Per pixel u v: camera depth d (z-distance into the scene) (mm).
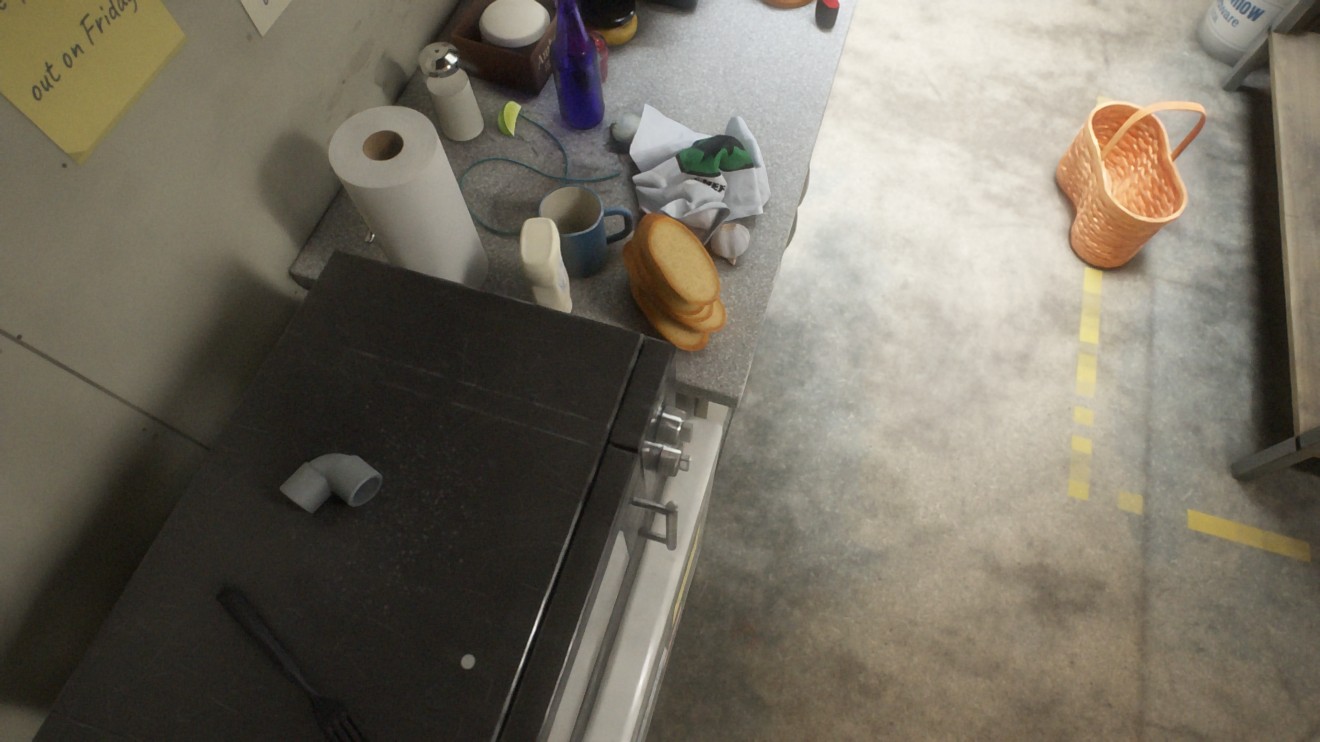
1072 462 1809
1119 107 2032
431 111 1065
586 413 636
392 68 1046
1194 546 1724
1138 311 2001
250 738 524
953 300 2005
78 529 746
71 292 669
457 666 547
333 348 659
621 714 783
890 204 2144
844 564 1691
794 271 2037
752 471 1784
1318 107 2042
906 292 2014
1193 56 2433
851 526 1730
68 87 615
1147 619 1651
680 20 1157
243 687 538
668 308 834
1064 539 1726
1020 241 2095
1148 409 1875
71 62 612
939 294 2013
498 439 625
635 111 1072
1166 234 2115
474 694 539
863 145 2240
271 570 574
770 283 948
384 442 622
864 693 1574
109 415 744
